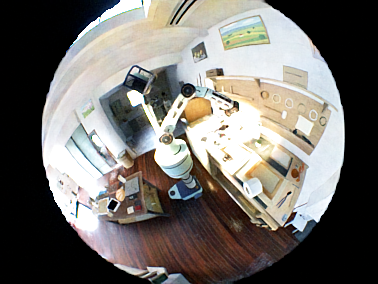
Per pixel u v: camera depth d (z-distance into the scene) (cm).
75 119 79.3
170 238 70.9
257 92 80.7
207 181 156.0
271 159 71.4
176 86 330.7
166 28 49.3
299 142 47.2
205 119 174.0
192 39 102.5
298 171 41.9
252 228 58.7
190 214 108.8
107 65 65.6
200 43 100.0
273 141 84.1
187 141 268.8
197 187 128.6
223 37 61.8
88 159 148.3
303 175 34.1
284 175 50.3
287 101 49.3
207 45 95.2
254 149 90.5
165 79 400.5
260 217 35.4
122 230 63.2
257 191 44.9
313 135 26.8
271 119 78.9
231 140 113.1
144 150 279.6
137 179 97.9
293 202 24.1
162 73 375.0
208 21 43.4
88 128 128.1
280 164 60.7
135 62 128.0
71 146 84.2
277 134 78.2
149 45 83.2
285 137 66.2
